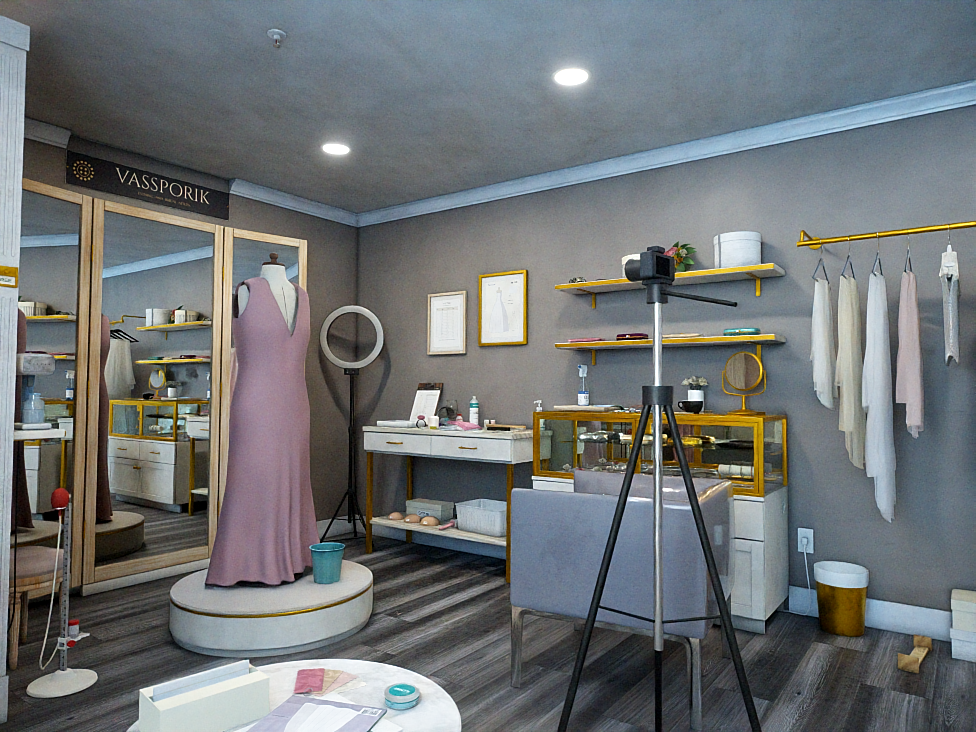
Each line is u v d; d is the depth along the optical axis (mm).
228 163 4016
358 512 4690
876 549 3100
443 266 4702
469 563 4189
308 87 2999
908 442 3041
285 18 2442
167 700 1233
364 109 3231
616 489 2876
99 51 2689
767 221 3435
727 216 3555
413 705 1369
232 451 3045
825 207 3277
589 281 4023
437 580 3811
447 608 3323
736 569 3002
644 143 3654
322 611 2814
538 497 2412
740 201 3518
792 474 3323
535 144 3678
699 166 3653
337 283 5052
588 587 2307
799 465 3306
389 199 4756
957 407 2939
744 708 2291
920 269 3038
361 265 5191
